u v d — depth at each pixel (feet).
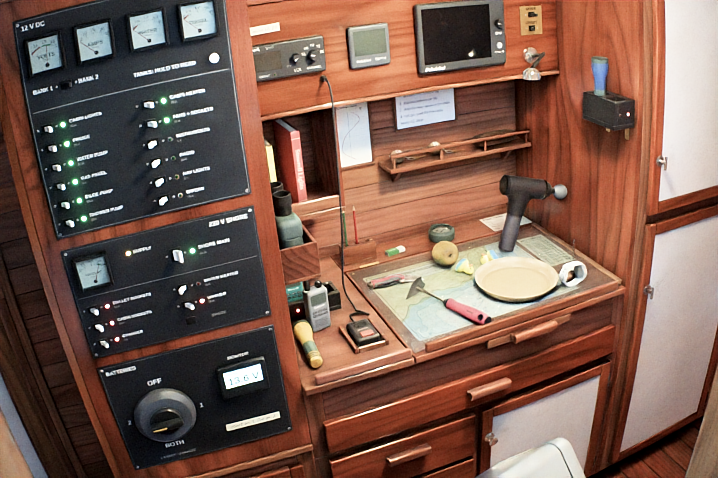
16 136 3.757
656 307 6.458
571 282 6.235
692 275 6.512
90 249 4.217
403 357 5.410
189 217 4.406
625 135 5.688
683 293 6.562
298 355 5.620
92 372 4.562
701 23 5.296
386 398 5.627
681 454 7.597
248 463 5.342
